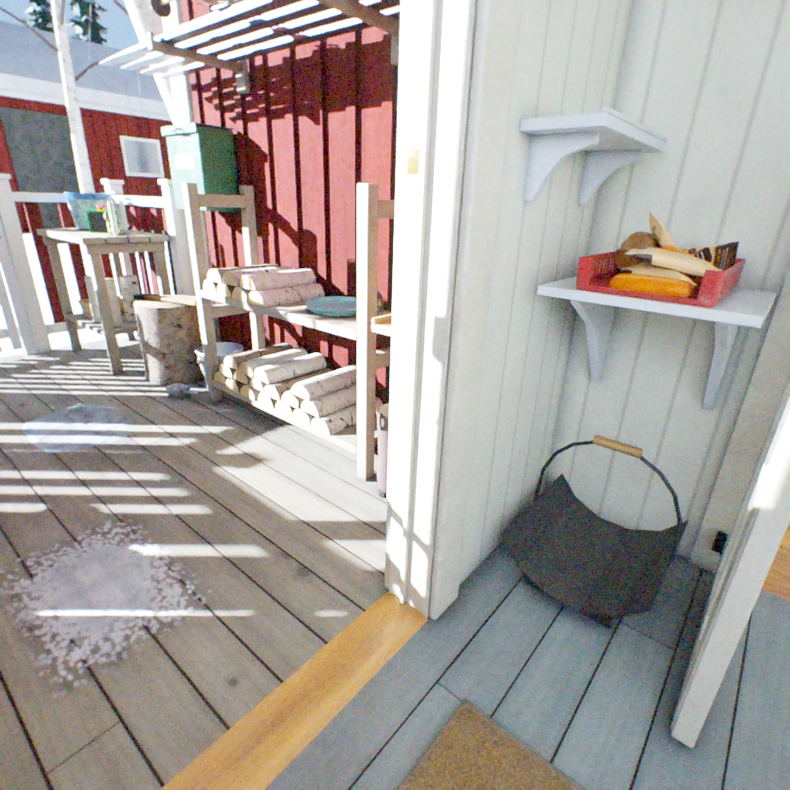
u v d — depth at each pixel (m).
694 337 1.169
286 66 1.766
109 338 2.430
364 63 1.564
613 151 1.056
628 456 1.356
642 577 1.136
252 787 0.772
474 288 0.828
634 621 1.117
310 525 1.405
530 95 0.839
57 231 2.485
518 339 1.079
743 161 1.020
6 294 2.605
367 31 1.524
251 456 1.770
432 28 0.697
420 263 0.826
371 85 1.569
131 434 1.893
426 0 0.701
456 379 0.868
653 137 0.965
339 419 1.727
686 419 1.232
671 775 0.814
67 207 2.716
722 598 0.745
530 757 0.825
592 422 1.398
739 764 0.834
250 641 1.030
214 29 1.510
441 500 0.972
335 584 1.192
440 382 0.883
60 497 1.489
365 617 1.094
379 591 1.175
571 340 1.365
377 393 1.935
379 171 1.644
